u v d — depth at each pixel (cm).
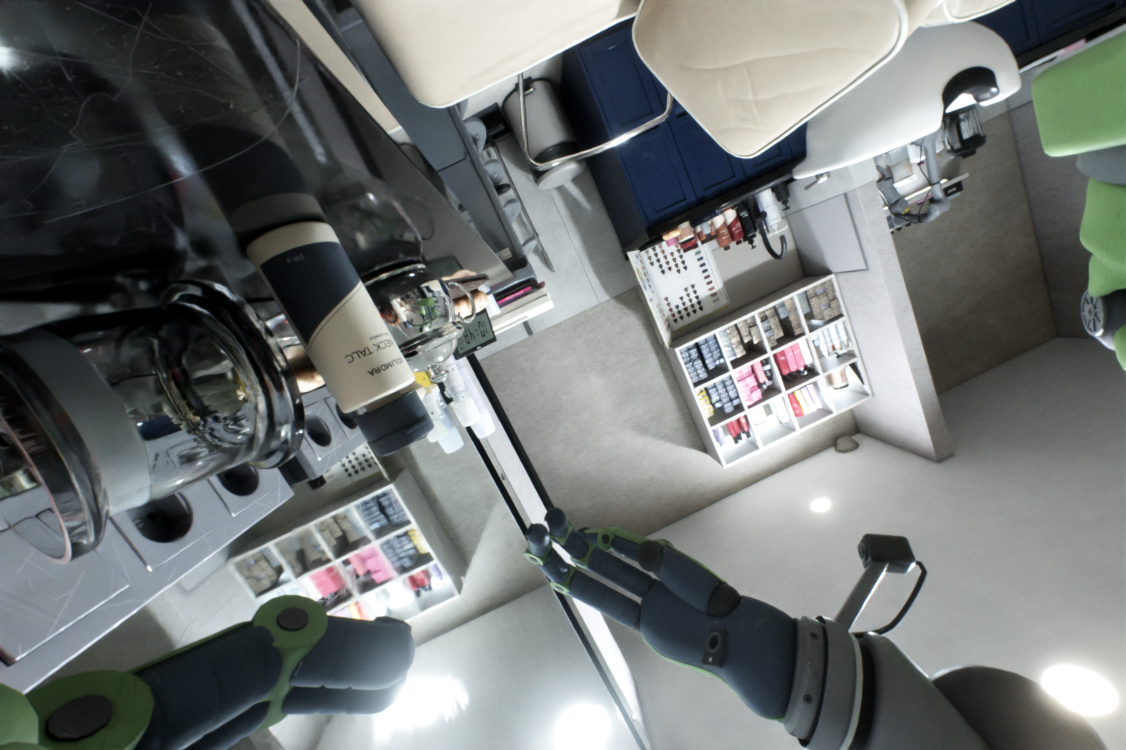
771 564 220.2
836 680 21.9
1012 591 158.6
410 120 119.8
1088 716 119.7
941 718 20.1
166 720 7.0
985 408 259.9
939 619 160.7
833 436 292.1
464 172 123.6
